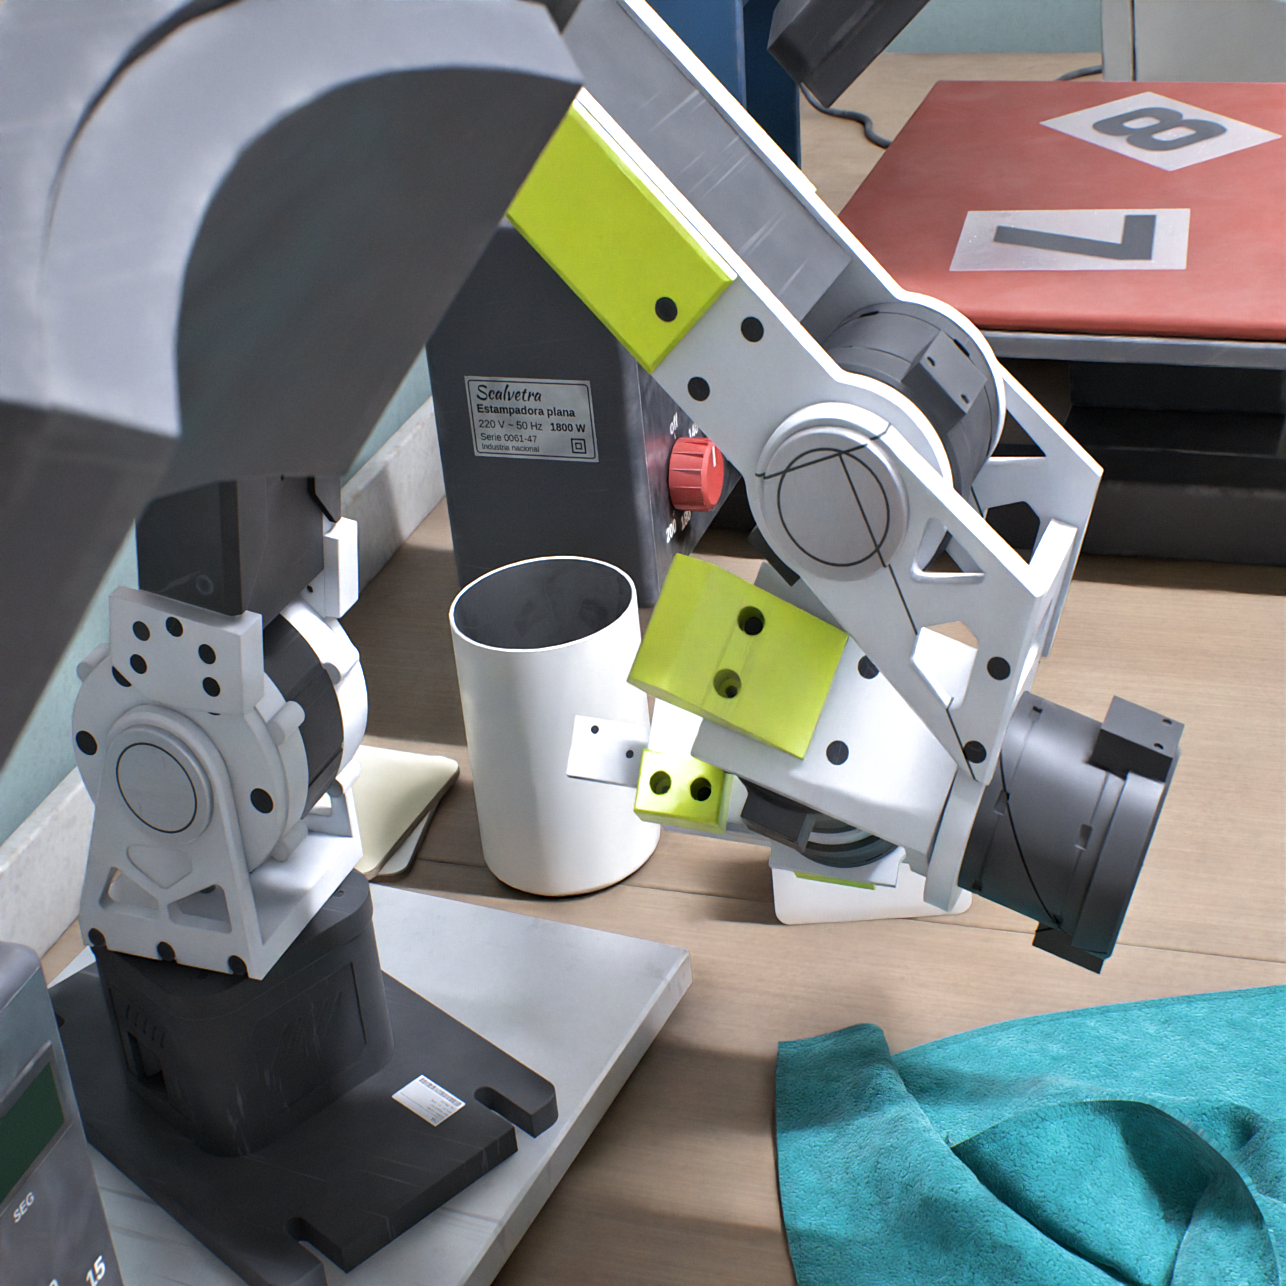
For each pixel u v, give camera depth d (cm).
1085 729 66.2
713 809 76.8
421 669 117.2
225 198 26.9
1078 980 89.9
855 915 94.7
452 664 117.3
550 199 61.2
